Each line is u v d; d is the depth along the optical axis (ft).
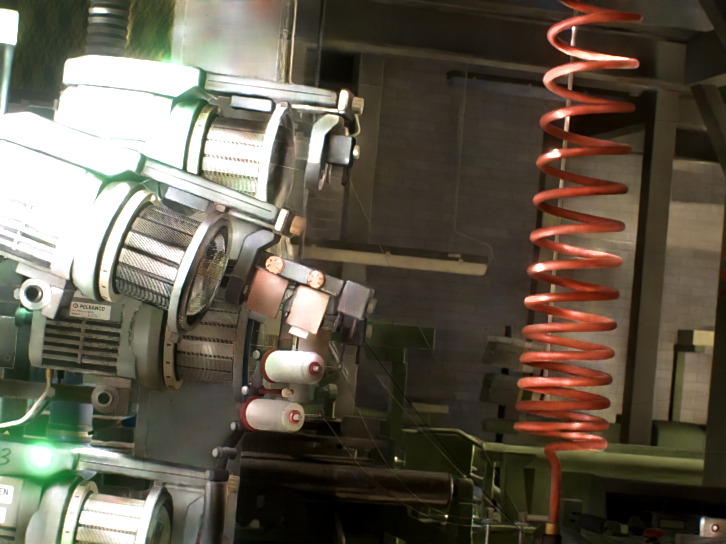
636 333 34.562
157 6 22.677
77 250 8.104
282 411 8.116
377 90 33.392
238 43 12.283
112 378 9.047
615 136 37.661
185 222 8.194
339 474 19.619
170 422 12.126
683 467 25.421
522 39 26.763
